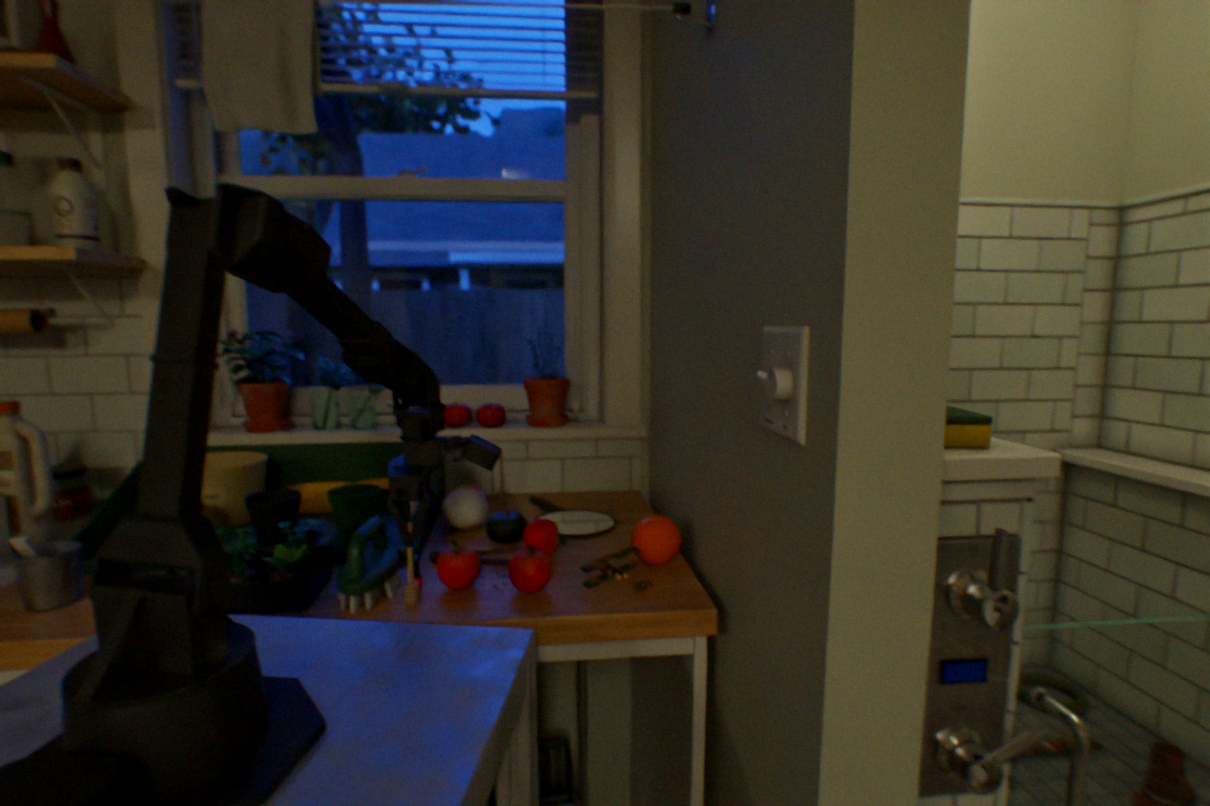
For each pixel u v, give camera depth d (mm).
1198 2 1312
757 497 756
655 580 945
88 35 1238
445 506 1158
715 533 935
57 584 844
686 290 1086
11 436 1036
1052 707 697
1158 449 1413
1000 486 630
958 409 706
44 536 1080
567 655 886
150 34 1236
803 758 632
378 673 616
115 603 469
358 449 1357
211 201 521
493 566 1003
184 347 485
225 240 500
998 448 648
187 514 479
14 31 1159
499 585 928
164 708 435
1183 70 1348
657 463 1369
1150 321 1431
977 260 1471
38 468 1040
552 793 1552
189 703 445
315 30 854
